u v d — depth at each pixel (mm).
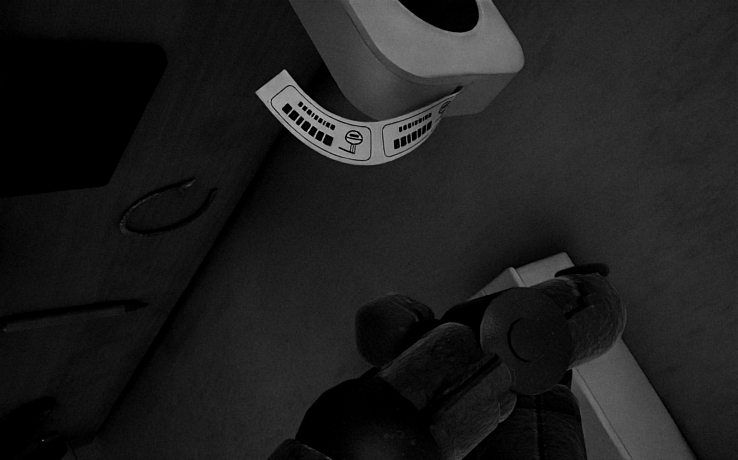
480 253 398
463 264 410
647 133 311
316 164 498
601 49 320
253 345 619
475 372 112
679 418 326
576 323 122
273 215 553
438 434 107
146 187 476
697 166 297
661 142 307
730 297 298
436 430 107
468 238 403
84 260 524
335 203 490
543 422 125
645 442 311
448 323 120
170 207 516
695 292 309
